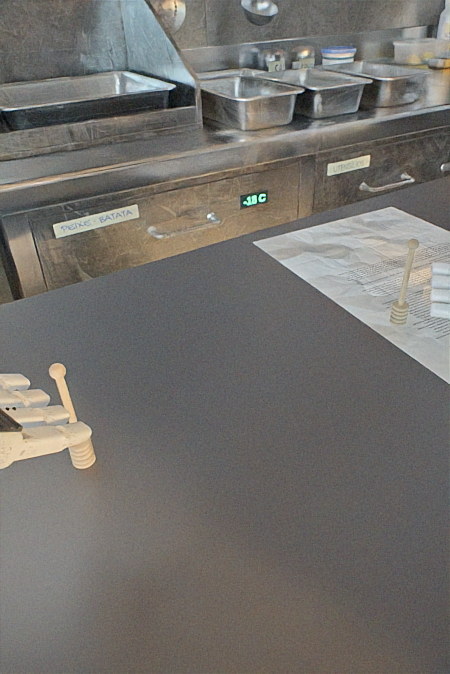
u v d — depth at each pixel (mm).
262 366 566
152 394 534
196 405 517
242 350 592
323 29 1617
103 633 338
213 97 1063
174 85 1047
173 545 389
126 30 1230
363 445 465
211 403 519
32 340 625
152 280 742
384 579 361
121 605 352
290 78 1255
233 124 1037
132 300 696
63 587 365
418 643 325
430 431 476
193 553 383
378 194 1221
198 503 419
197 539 392
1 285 1520
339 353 580
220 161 949
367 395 520
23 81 1195
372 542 385
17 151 909
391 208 936
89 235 924
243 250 814
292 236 850
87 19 1196
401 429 479
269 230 875
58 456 468
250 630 336
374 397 517
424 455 452
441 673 311
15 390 346
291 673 314
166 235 955
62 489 436
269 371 558
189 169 927
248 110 988
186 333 625
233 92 1201
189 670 317
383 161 1177
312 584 360
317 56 1627
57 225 886
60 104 952
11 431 259
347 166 1132
